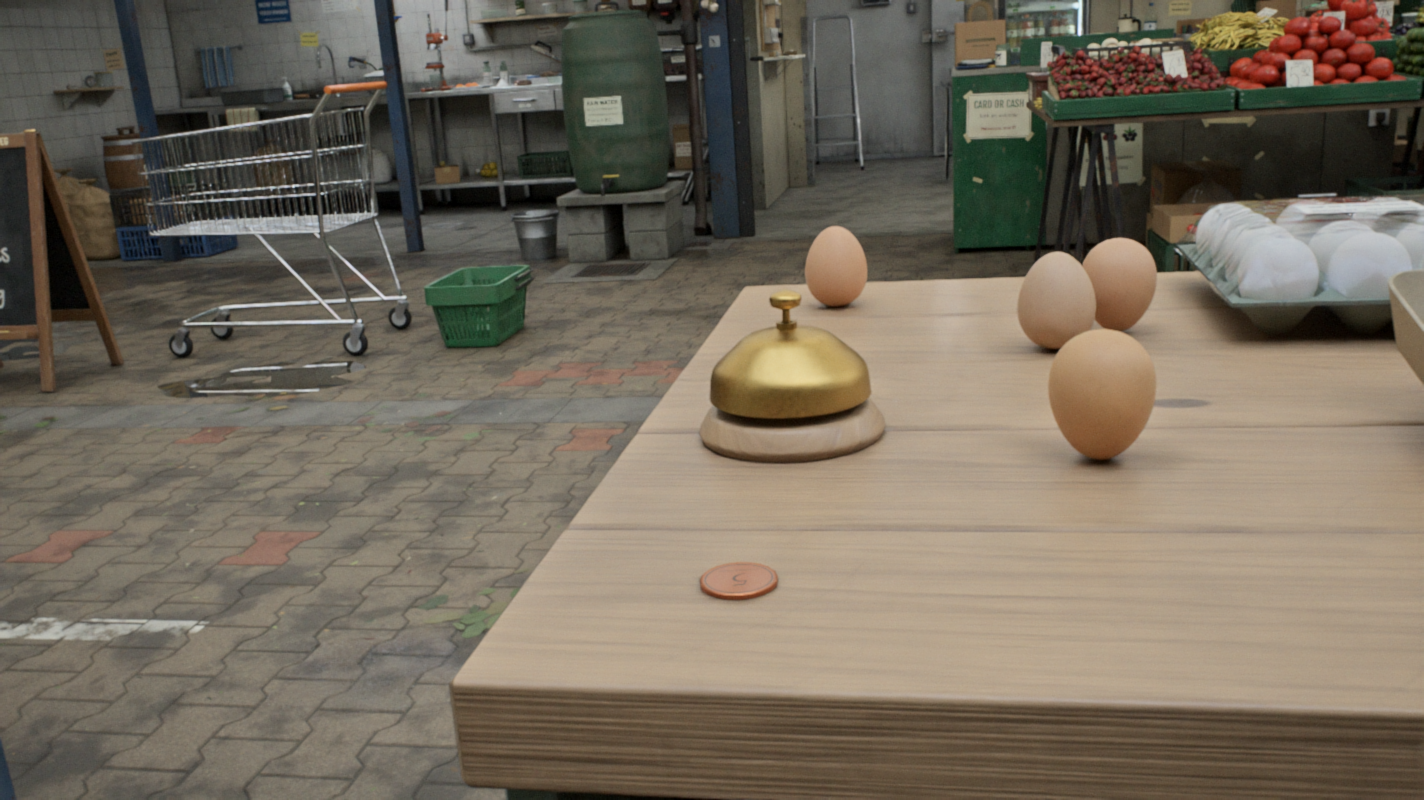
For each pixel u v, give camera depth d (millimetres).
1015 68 5746
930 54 10834
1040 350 722
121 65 9347
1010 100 5794
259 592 2609
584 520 505
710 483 538
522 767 384
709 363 746
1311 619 380
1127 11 8638
